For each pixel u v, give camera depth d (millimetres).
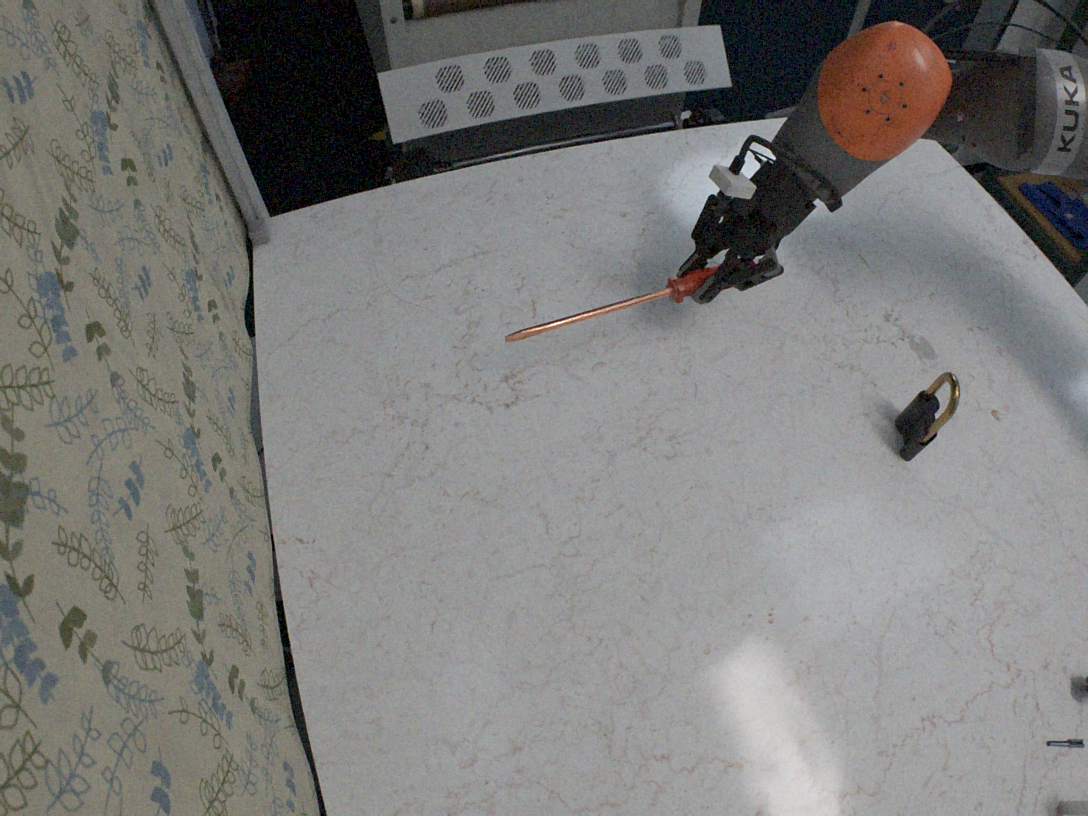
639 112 2159
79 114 375
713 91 2702
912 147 1022
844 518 630
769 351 751
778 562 606
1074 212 2022
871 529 622
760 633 566
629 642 565
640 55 1854
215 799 317
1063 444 674
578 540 622
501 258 832
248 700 436
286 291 804
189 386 509
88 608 272
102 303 373
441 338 759
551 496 648
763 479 657
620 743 513
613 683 544
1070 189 2186
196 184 650
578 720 525
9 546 223
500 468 665
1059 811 434
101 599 287
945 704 514
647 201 900
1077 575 576
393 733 516
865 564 601
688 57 1852
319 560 606
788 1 3435
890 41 472
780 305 792
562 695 538
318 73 2823
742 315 782
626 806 481
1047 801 444
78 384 322
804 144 552
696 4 1816
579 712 529
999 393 718
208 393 561
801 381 727
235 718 399
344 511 636
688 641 564
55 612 242
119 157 441
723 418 699
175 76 624
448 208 889
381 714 525
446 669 550
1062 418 696
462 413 702
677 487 653
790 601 583
